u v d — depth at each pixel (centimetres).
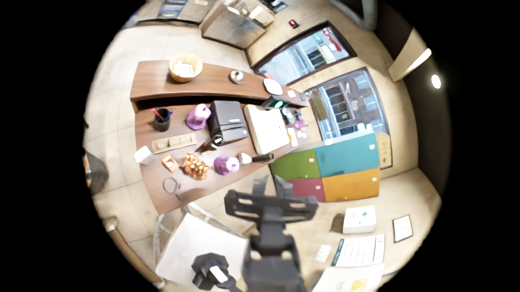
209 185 44.9
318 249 72.4
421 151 58.0
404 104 79.8
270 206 15.5
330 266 45.1
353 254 44.7
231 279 20.2
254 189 18.4
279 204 15.4
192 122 42.2
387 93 97.8
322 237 87.0
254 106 71.0
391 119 102.5
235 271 33.9
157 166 29.8
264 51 211.3
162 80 25.9
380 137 96.5
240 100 71.6
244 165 62.4
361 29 81.6
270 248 8.9
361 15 57.2
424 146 49.1
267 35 195.0
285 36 172.9
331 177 139.4
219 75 46.8
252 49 228.9
